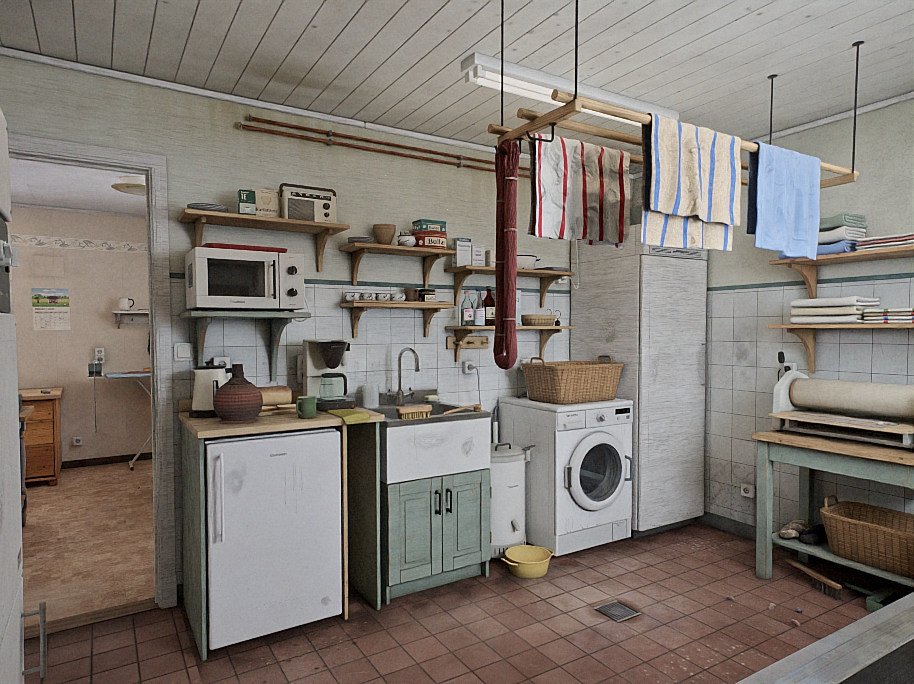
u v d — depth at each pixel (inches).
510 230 68.25
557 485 126.65
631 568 123.00
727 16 83.33
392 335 129.41
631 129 129.38
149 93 103.28
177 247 106.28
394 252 124.57
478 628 98.57
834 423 106.41
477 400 142.02
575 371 129.76
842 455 105.45
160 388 105.19
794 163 83.66
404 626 99.31
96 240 217.20
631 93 109.72
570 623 100.21
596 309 148.10
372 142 124.14
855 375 120.17
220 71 100.17
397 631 97.71
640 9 81.24
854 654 30.00
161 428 105.38
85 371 216.75
